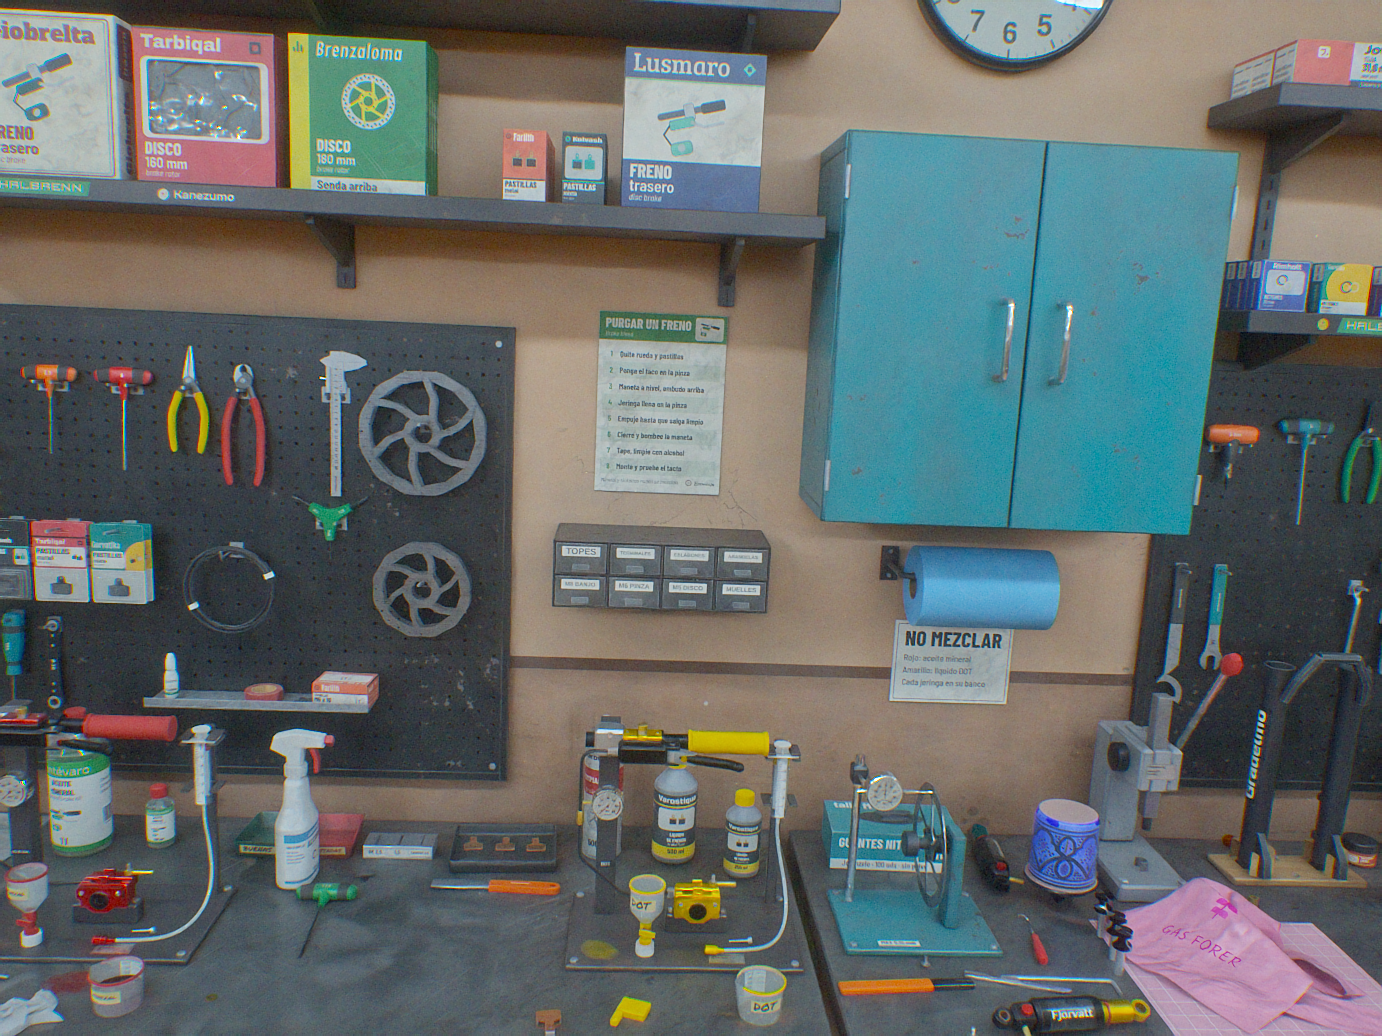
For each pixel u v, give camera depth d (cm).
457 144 176.5
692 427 186.1
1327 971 162.1
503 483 184.8
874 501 164.5
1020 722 199.0
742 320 183.6
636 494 188.2
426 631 184.3
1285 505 191.7
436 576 185.1
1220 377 187.1
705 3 151.6
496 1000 146.4
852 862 172.4
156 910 162.2
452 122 175.8
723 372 184.7
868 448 163.0
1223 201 158.8
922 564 178.0
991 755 199.9
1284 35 179.2
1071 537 193.1
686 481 187.7
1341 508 192.3
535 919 166.0
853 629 194.3
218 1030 137.8
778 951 159.3
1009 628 182.6
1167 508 166.8
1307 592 194.8
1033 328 160.9
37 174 155.8
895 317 159.6
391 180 157.7
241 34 154.2
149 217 176.3
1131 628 196.7
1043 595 177.8
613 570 176.4
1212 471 190.0
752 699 195.9
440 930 162.0
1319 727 199.7
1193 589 193.8
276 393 180.4
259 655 188.3
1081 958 162.6
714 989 151.0
